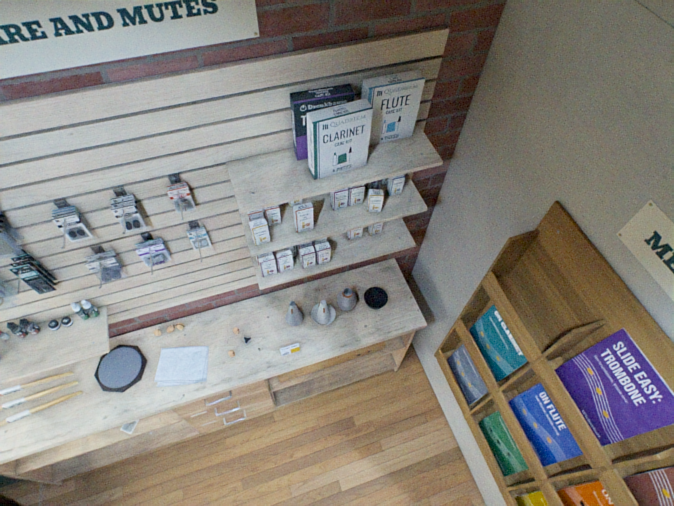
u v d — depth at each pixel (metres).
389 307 2.031
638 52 0.865
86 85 0.997
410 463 2.368
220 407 2.090
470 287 1.804
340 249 1.674
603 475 1.133
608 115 0.967
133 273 1.585
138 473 2.315
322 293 2.066
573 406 1.178
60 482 2.259
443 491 2.296
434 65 1.253
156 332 1.899
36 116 0.996
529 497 1.673
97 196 1.242
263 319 1.985
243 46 1.045
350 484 2.306
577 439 1.199
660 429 1.041
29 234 1.274
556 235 1.211
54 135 1.048
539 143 1.198
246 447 2.396
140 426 2.050
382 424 2.478
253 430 2.446
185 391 1.797
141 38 0.950
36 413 1.737
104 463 2.242
